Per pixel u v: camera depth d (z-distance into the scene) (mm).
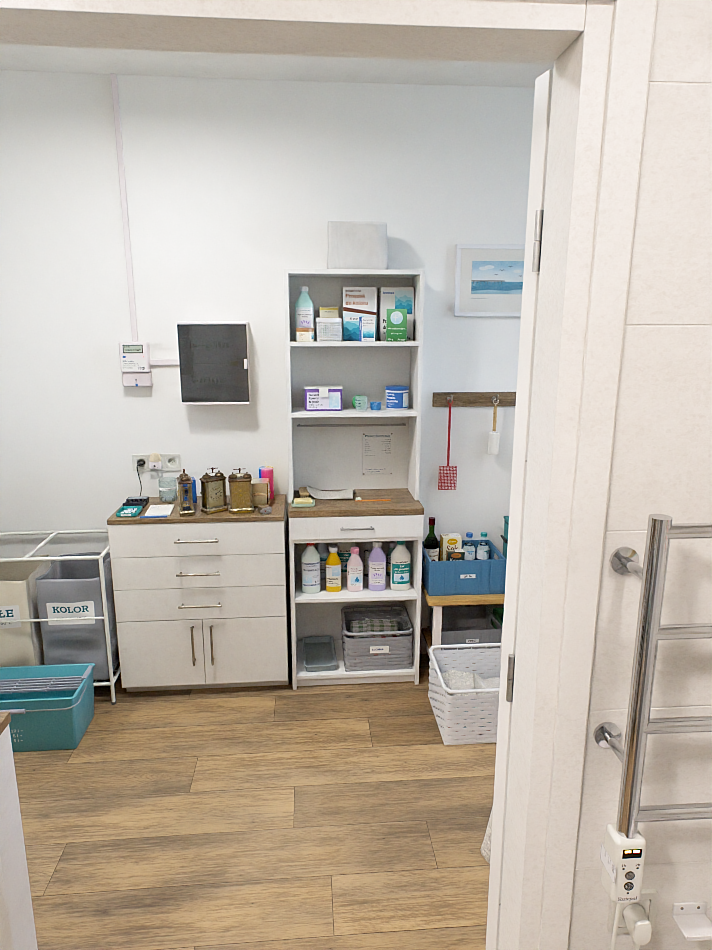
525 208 2893
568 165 845
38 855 2057
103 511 3054
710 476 947
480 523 3220
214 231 2811
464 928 1809
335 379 2991
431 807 2254
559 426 906
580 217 844
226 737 2631
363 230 2697
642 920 1079
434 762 2483
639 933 1078
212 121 2713
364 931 1799
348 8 768
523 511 1081
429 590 2910
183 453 3021
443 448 3116
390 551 3111
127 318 2865
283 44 830
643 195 849
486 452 3138
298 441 3044
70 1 745
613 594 979
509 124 2808
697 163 845
